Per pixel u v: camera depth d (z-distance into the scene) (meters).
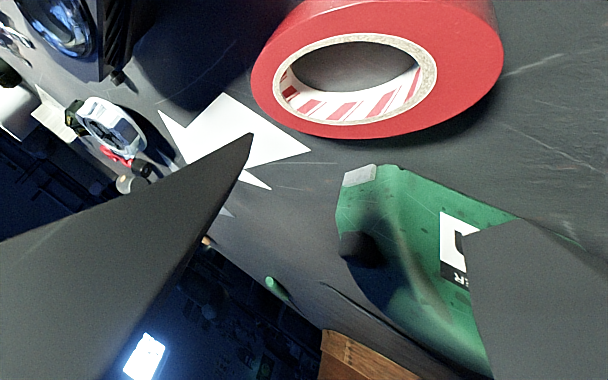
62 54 0.120
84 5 0.076
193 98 0.159
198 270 1.412
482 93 0.057
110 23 0.088
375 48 0.077
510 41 0.059
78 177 1.373
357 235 0.099
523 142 0.073
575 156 0.068
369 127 0.081
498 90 0.067
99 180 1.419
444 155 0.090
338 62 0.087
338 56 0.085
